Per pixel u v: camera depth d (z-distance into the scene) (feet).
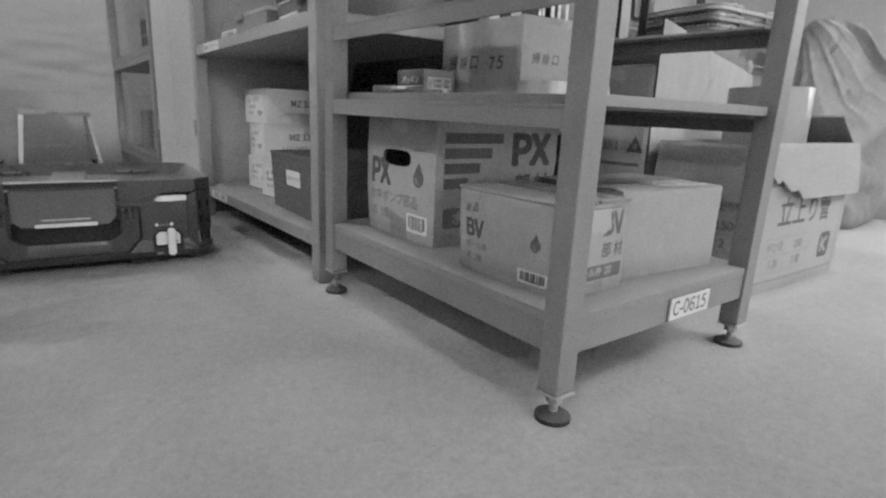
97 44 10.528
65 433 1.882
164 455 1.782
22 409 2.019
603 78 1.758
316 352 2.591
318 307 3.191
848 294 3.808
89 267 3.818
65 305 3.080
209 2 5.593
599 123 1.796
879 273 4.402
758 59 7.072
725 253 3.643
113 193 3.706
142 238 3.890
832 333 3.066
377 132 3.121
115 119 10.960
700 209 2.626
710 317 3.255
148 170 4.953
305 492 1.633
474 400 2.201
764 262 3.672
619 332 2.172
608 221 2.201
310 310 3.138
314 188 3.522
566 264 1.885
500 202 2.284
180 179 3.921
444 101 2.331
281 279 3.699
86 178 4.359
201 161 5.693
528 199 2.158
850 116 6.397
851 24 6.440
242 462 1.761
